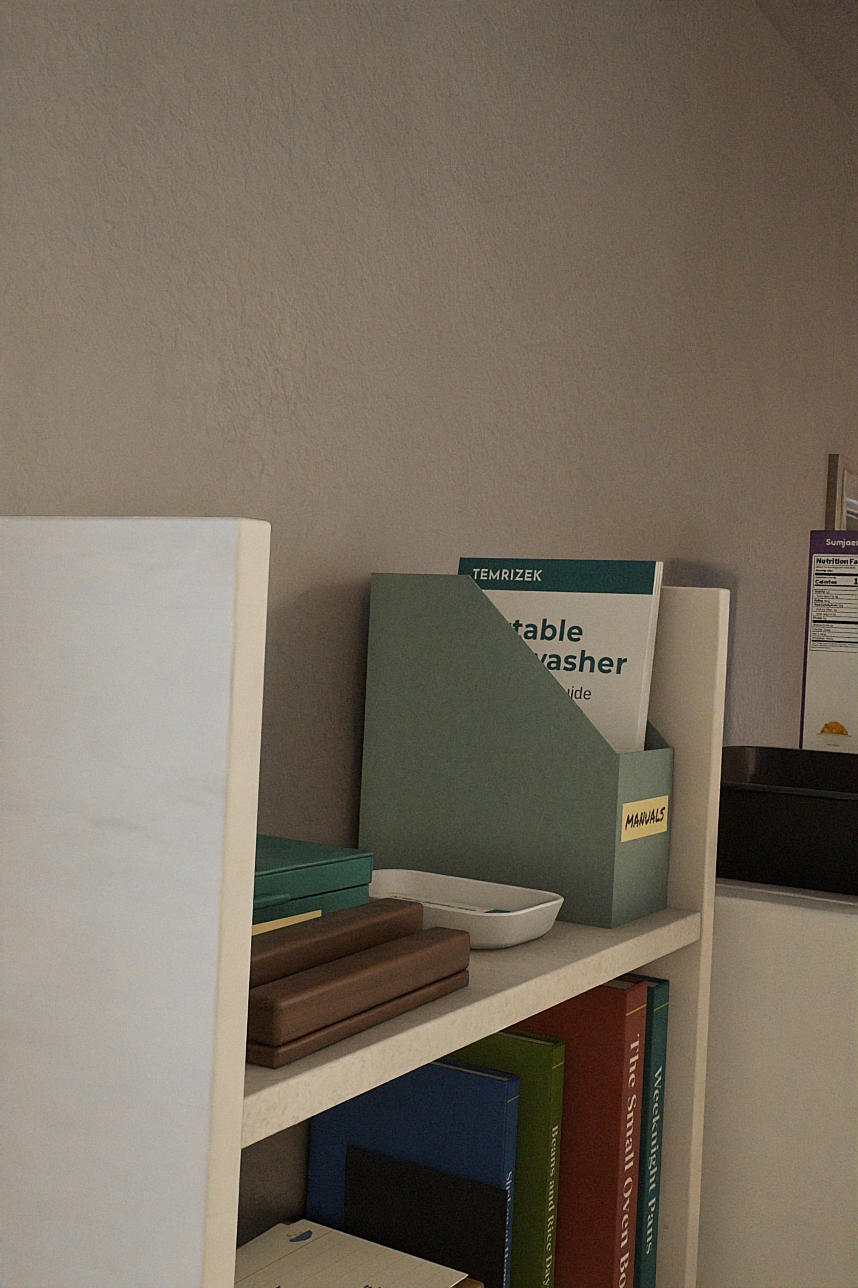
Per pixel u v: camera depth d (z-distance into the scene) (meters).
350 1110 0.873
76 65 0.707
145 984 0.494
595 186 1.222
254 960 0.558
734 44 1.490
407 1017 0.610
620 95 1.256
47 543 0.521
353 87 0.909
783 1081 0.919
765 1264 0.924
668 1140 0.894
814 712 1.379
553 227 1.158
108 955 0.503
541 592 0.920
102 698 0.506
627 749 0.872
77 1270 0.509
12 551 0.530
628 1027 0.825
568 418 1.199
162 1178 0.489
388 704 0.896
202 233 0.792
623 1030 0.821
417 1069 0.849
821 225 1.786
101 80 0.722
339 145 0.899
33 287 0.690
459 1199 0.830
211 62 0.792
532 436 1.145
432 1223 0.840
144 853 0.495
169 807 0.490
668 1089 0.895
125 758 0.500
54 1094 0.516
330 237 0.896
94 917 0.507
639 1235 0.874
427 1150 0.845
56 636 0.518
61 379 0.708
